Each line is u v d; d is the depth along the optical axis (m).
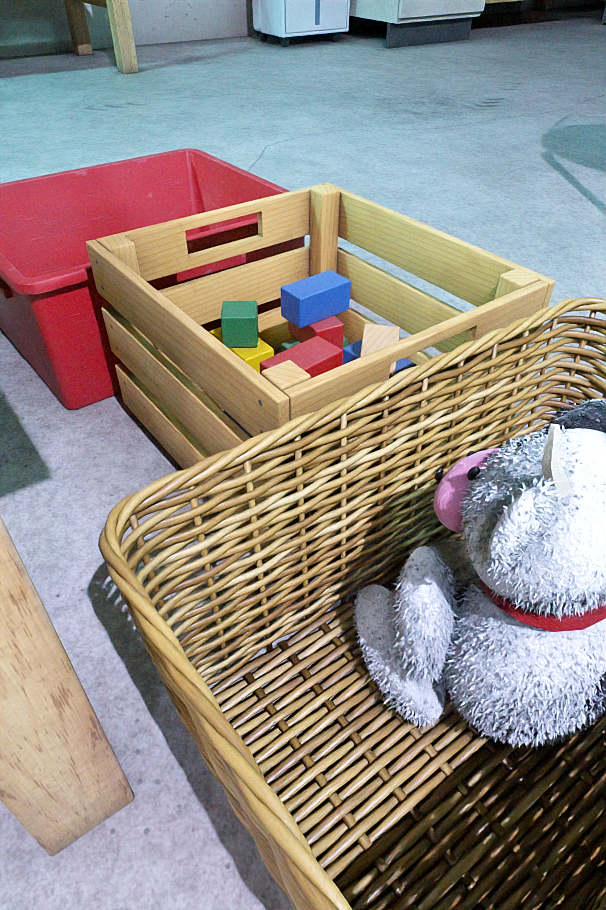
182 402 0.510
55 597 0.497
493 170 1.350
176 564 0.351
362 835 0.367
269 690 0.436
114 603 0.493
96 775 0.339
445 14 2.594
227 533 0.365
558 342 0.492
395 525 0.482
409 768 0.395
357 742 0.408
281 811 0.202
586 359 0.504
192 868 0.358
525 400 0.510
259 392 0.385
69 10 2.245
